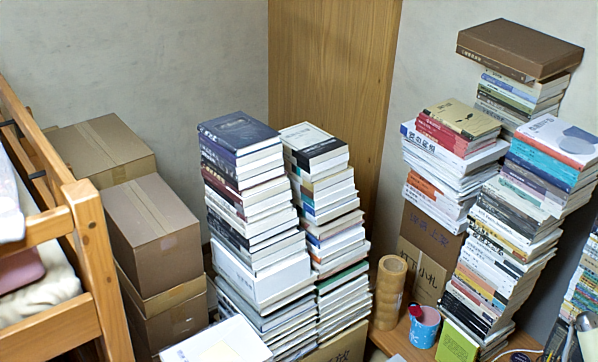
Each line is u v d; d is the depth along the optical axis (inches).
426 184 78.74
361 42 97.47
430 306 88.39
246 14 114.91
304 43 110.85
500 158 76.29
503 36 70.32
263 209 62.85
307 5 106.20
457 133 70.06
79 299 51.41
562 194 62.34
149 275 63.38
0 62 92.08
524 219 66.38
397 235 110.16
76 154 77.61
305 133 71.15
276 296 67.52
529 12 72.89
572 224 76.11
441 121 71.42
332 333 78.27
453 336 76.96
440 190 76.95
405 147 78.14
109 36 100.56
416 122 74.59
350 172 69.75
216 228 69.58
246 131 62.15
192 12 107.72
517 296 74.29
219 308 78.03
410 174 80.67
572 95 71.84
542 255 70.60
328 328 77.10
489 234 71.45
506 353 83.02
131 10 100.62
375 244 117.08
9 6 88.91
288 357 73.86
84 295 51.80
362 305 79.44
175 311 68.72
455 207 75.60
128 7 100.05
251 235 63.24
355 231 73.04
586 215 74.25
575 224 75.77
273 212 63.81
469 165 69.61
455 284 79.97
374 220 114.64
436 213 78.48
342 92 106.21
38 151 54.26
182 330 71.20
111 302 52.61
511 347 84.04
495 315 75.56
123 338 55.79
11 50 92.18
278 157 62.20
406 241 88.14
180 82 113.55
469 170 70.20
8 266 47.80
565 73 70.45
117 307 53.35
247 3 113.81
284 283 67.63
